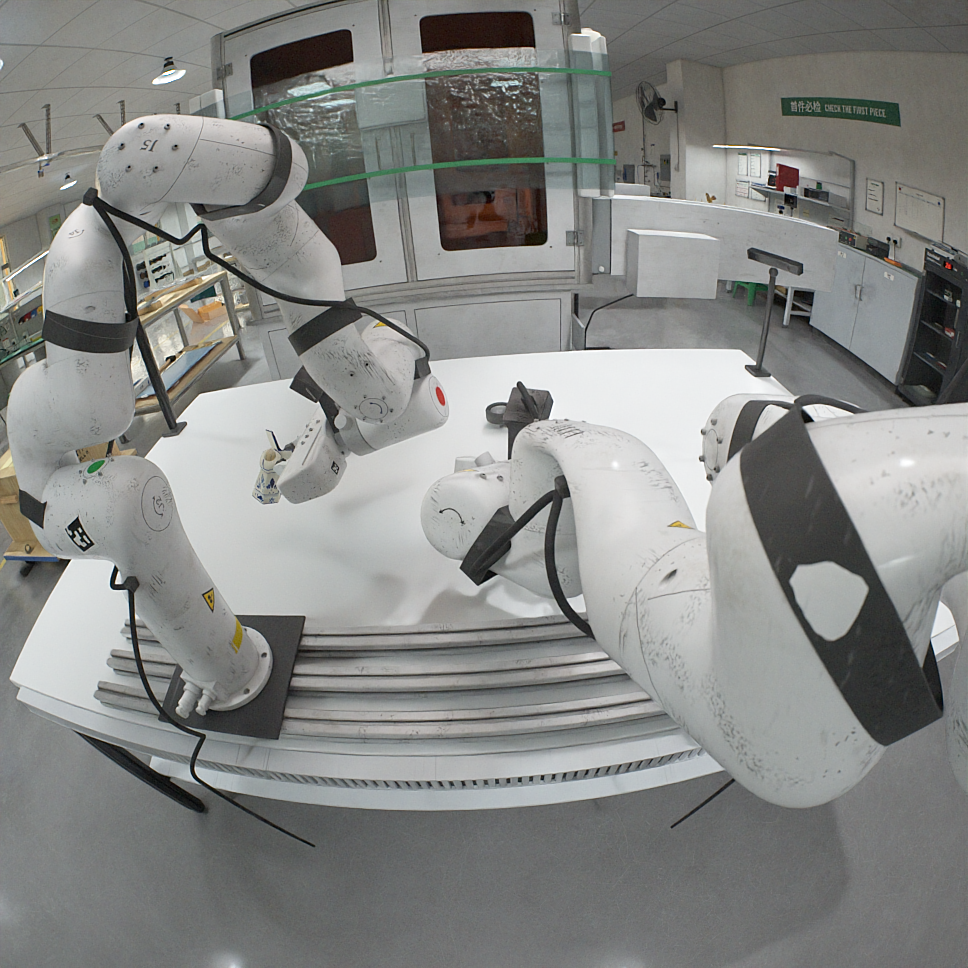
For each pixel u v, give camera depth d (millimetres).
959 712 89
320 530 770
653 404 1029
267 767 445
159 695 479
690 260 1358
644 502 247
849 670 85
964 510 63
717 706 136
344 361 443
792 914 556
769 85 3052
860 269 2547
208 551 743
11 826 618
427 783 453
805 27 1592
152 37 1496
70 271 250
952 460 71
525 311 1528
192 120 242
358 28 886
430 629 564
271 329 1517
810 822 758
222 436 1075
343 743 472
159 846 800
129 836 796
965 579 133
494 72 1024
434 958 647
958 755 82
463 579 666
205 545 756
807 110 2693
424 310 1514
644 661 186
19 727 981
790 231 1361
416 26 900
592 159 1144
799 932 499
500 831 921
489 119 1125
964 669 93
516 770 441
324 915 728
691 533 215
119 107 2564
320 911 736
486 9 868
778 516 100
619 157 8370
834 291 2957
